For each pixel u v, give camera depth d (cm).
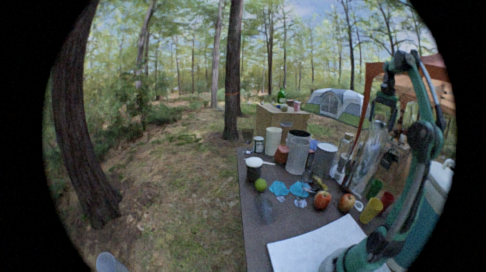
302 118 113.1
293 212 41.1
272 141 82.0
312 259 20.4
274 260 22.4
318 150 58.5
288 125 113.7
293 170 64.8
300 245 26.0
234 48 260.6
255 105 1107.4
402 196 7.8
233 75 284.9
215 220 112.5
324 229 29.7
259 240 30.6
